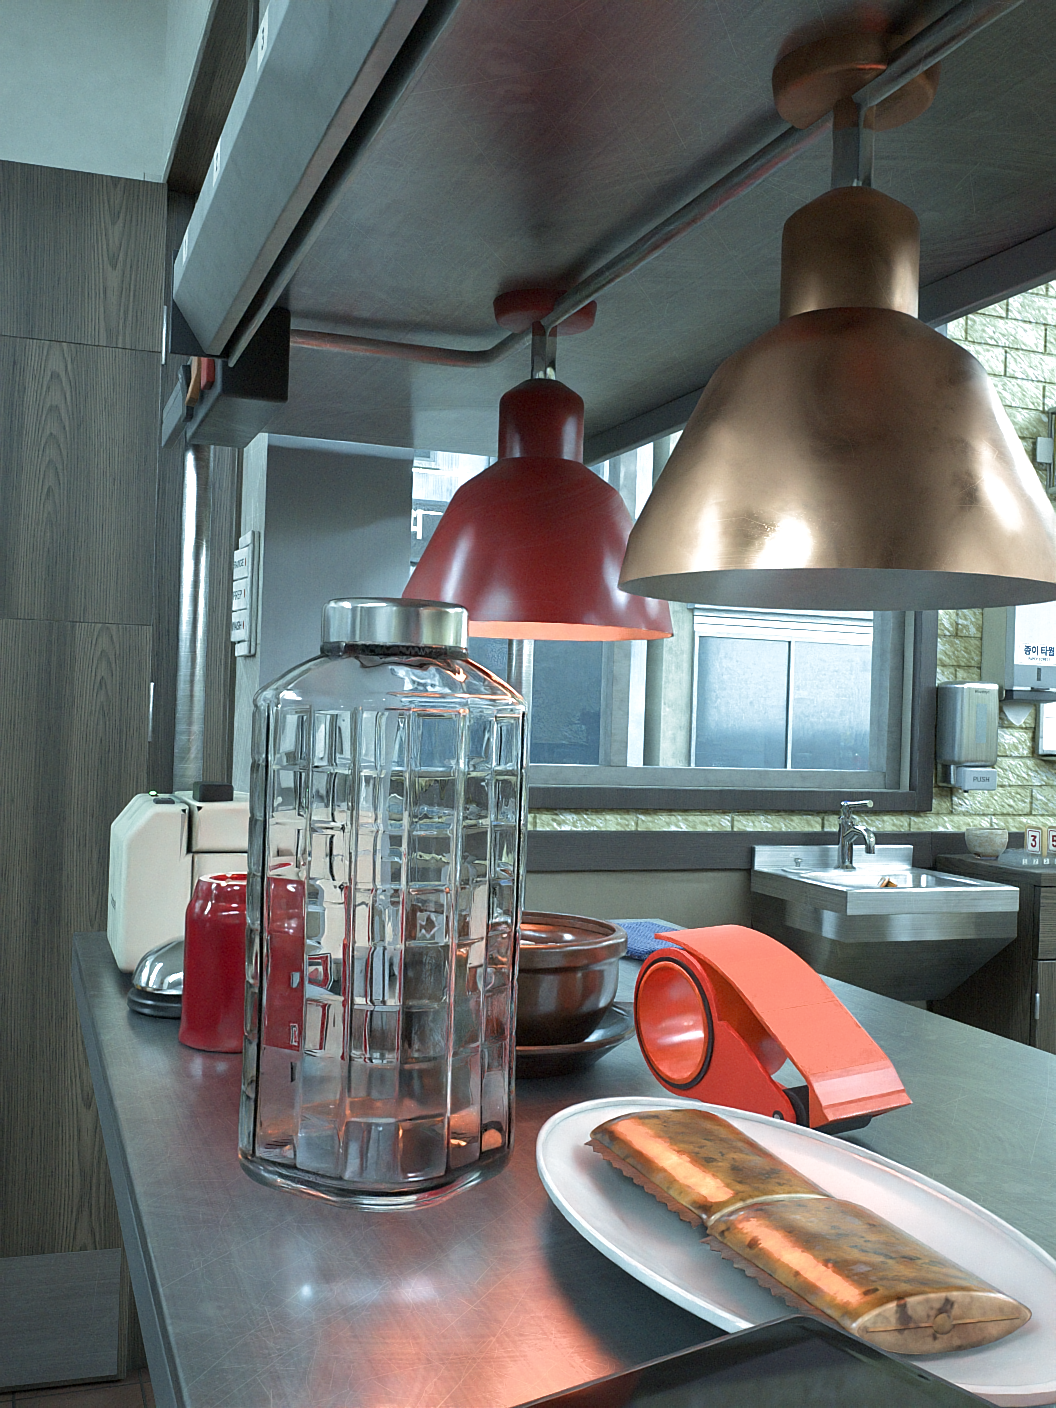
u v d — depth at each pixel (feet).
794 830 9.721
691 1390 1.042
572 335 2.953
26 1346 7.345
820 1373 1.077
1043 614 10.034
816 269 1.659
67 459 7.395
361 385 3.473
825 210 1.653
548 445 2.654
